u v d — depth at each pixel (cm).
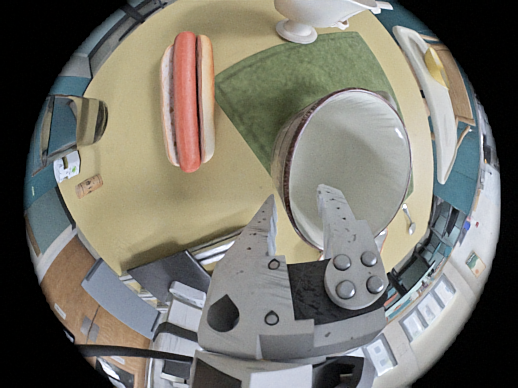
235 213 16.5
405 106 12.6
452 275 77.1
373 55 9.2
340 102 8.0
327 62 10.4
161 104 8.7
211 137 10.7
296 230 8.0
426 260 150.6
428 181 19.0
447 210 109.5
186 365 6.9
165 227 16.2
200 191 15.0
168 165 13.4
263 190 15.8
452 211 82.0
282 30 8.1
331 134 13.1
